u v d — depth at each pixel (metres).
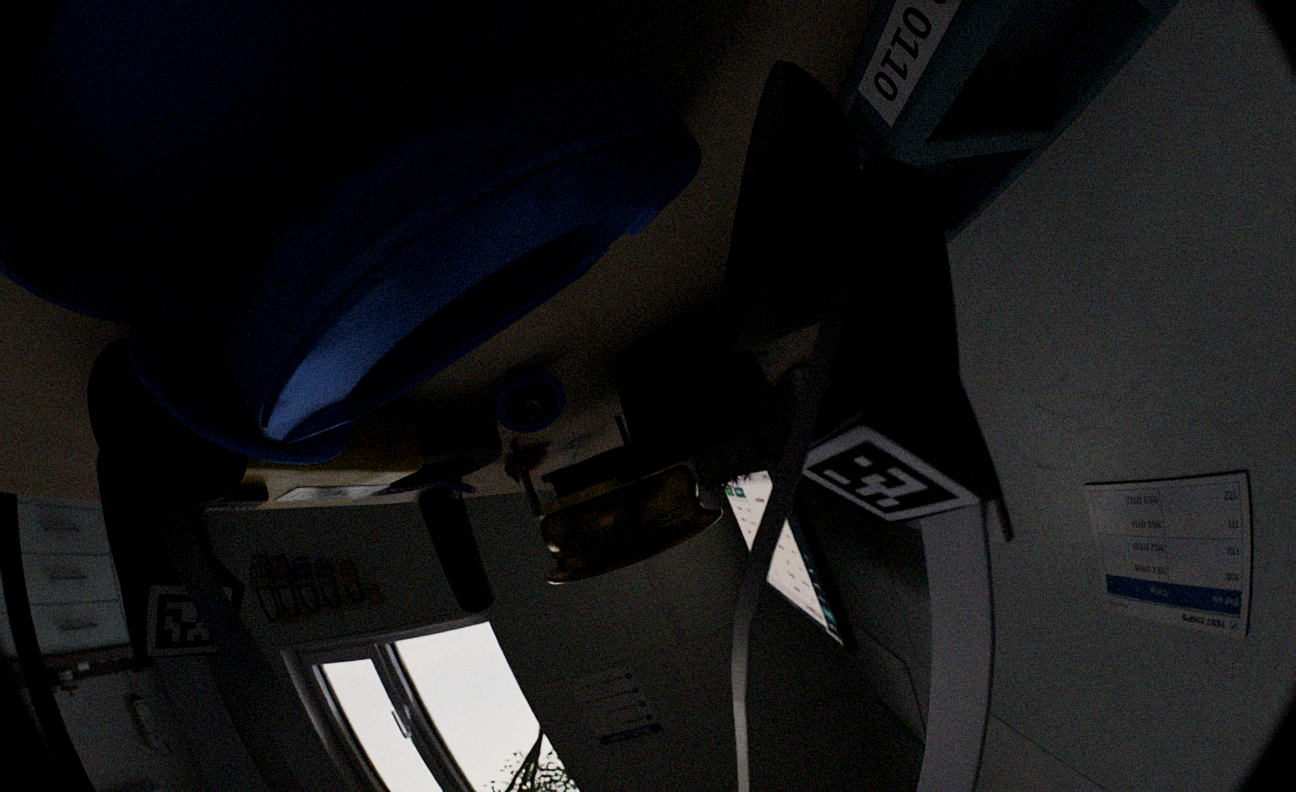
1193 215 0.070
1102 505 0.167
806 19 0.062
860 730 0.971
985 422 0.285
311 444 0.060
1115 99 0.085
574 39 0.055
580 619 1.111
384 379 0.078
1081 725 0.162
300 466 0.104
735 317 0.065
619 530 0.259
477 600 0.368
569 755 1.002
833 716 0.993
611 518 0.259
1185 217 0.075
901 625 0.568
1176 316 0.097
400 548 1.174
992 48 0.066
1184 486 0.100
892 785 0.829
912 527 0.465
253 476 0.089
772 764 0.965
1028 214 0.177
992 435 0.279
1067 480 0.201
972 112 0.082
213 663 1.040
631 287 0.157
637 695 1.048
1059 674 0.206
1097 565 0.173
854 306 0.056
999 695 0.302
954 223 0.154
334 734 1.070
